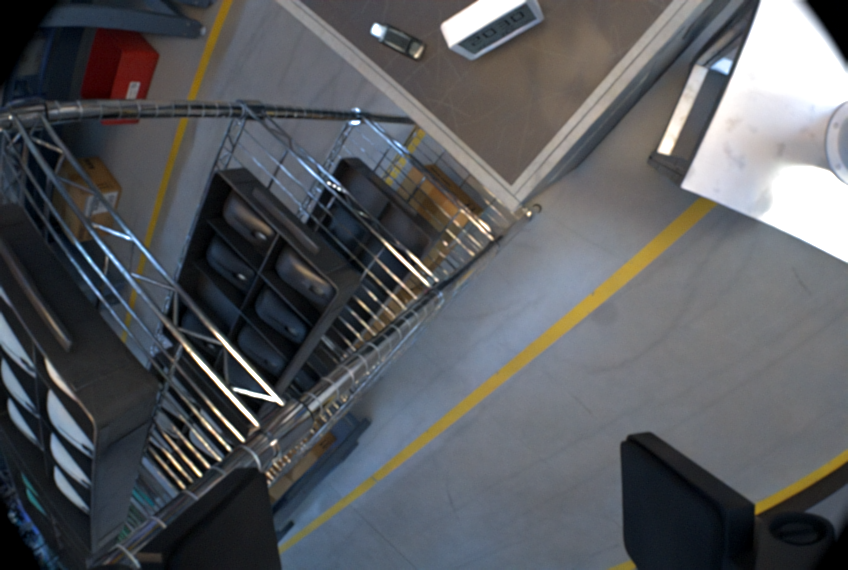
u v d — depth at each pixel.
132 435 0.364
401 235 0.967
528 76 0.441
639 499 0.086
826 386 1.169
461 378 1.731
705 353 1.305
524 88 0.446
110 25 1.312
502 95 0.458
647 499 0.082
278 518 1.441
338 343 1.099
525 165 0.474
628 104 0.788
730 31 0.634
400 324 0.498
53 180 0.331
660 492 0.076
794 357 1.190
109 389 0.320
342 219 1.019
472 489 1.916
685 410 1.392
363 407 2.024
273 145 1.725
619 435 1.526
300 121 1.633
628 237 1.292
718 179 0.546
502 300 1.538
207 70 1.738
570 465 1.657
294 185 1.749
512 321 1.550
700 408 1.368
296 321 0.687
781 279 1.142
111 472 0.379
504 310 1.549
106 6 1.260
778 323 1.182
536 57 0.431
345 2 0.491
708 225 1.185
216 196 0.659
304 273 0.633
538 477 1.741
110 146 2.195
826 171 0.482
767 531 0.053
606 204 1.286
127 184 2.232
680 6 0.361
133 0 1.786
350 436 1.865
